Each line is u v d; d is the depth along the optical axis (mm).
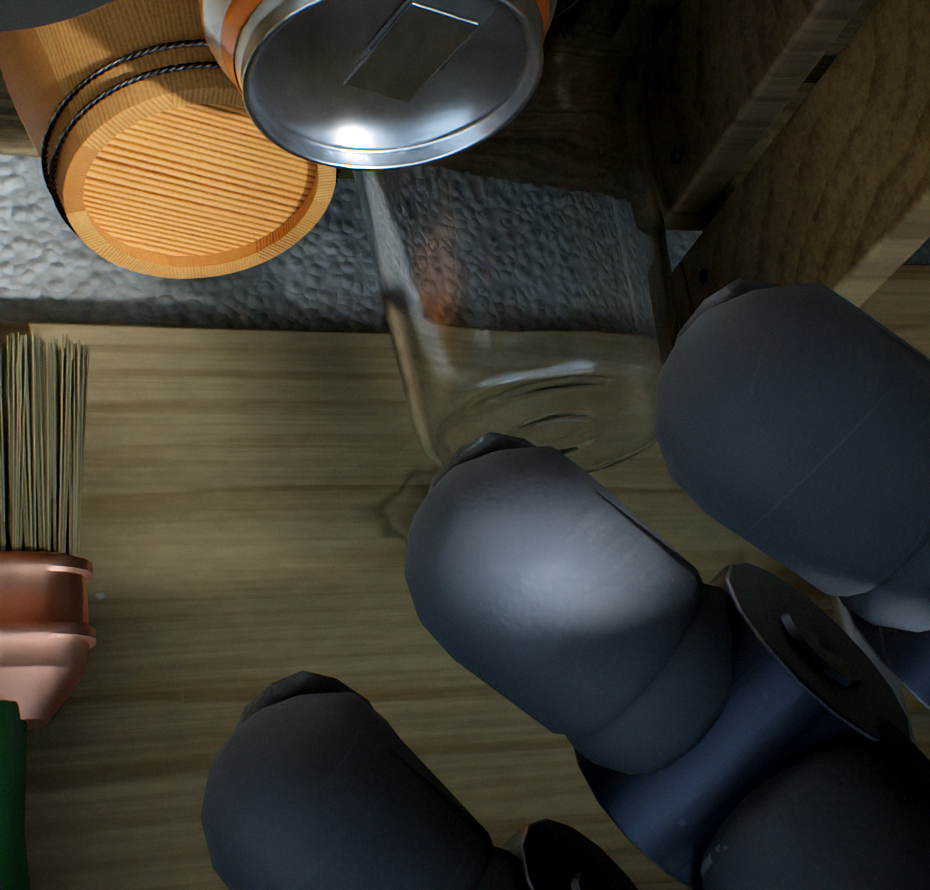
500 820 455
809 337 82
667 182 438
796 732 92
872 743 93
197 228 374
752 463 82
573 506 92
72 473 429
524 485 92
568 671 92
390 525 484
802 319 82
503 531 91
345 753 91
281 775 90
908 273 452
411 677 465
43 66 349
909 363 83
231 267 382
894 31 338
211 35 292
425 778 94
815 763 92
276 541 470
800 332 82
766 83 390
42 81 349
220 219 373
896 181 337
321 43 283
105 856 417
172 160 354
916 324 445
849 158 354
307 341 503
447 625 93
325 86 294
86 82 338
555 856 98
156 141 348
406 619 472
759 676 92
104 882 415
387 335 513
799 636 96
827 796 91
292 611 462
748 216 396
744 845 92
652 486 520
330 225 546
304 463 484
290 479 480
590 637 91
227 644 452
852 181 353
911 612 84
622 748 94
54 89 346
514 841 98
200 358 488
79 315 501
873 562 83
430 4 277
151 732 434
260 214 375
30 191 515
